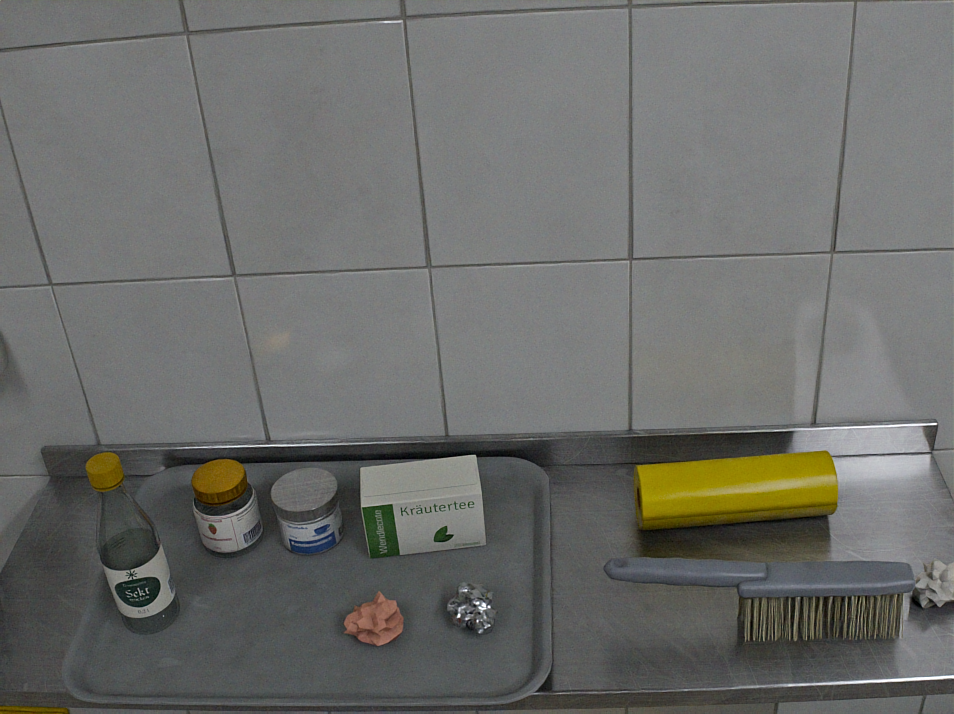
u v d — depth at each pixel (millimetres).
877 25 982
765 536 1133
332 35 1005
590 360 1187
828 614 1007
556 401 1217
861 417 1216
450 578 1107
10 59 1023
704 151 1055
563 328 1167
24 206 1108
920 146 1043
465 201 1092
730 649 1012
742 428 1219
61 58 1022
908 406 1207
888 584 985
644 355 1182
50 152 1075
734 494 1113
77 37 1010
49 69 1028
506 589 1090
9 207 1109
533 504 1190
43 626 1084
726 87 1020
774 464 1125
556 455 1241
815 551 1109
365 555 1142
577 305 1151
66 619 1091
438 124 1049
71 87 1038
